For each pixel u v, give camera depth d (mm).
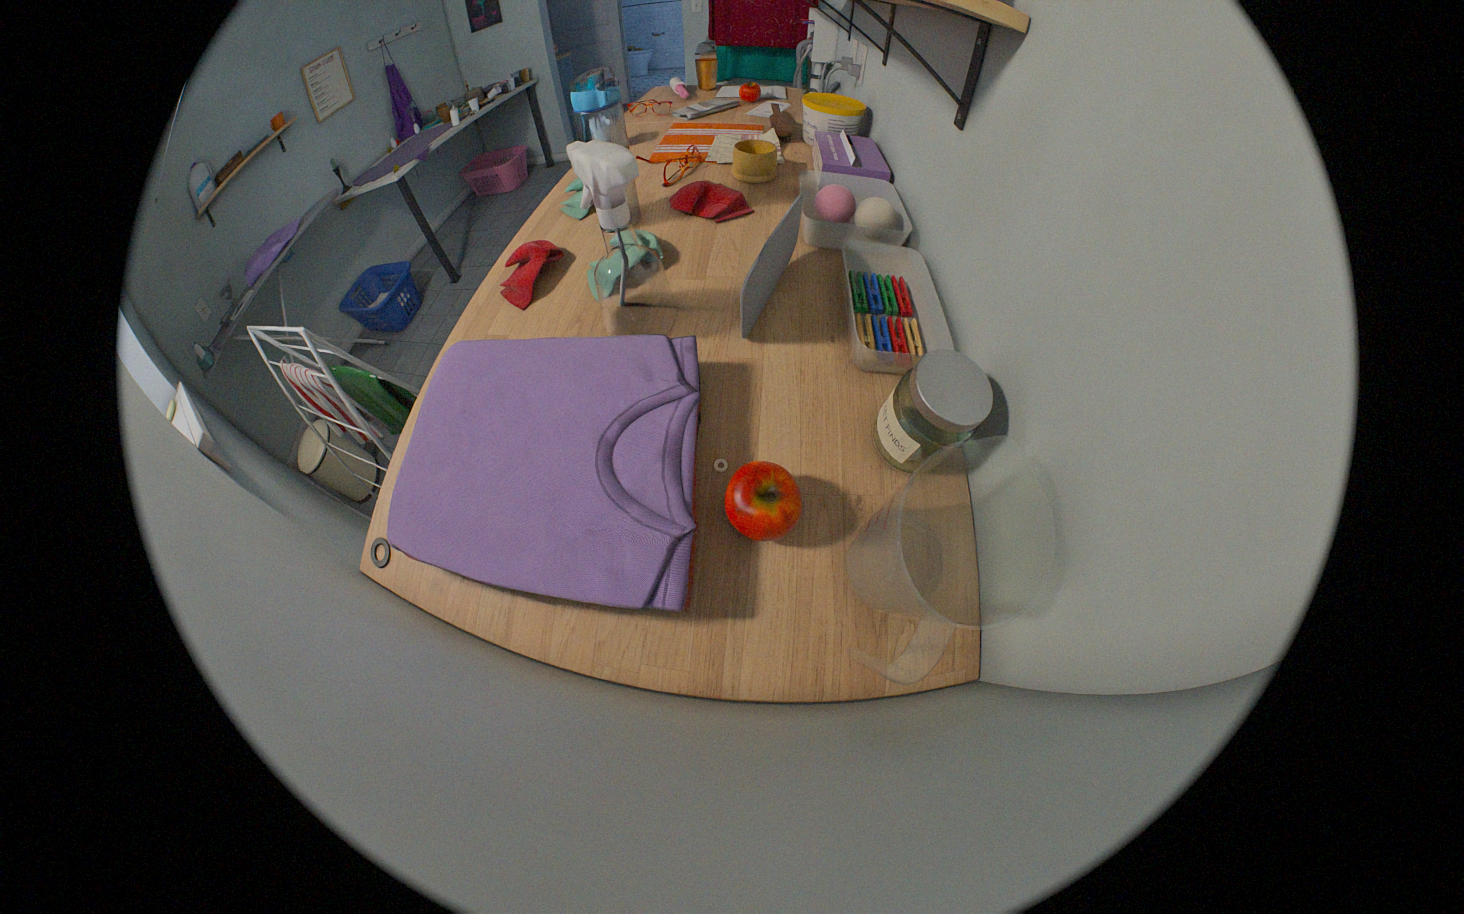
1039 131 217
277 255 747
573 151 279
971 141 336
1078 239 197
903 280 490
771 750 137
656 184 663
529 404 332
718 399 397
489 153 2462
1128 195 138
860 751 128
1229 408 71
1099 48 113
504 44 1804
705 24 1833
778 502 276
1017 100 236
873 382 410
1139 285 141
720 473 350
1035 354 256
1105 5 82
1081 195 185
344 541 351
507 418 322
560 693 180
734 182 664
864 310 462
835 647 256
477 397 332
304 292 1153
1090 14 102
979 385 278
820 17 965
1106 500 157
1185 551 81
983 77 280
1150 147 106
